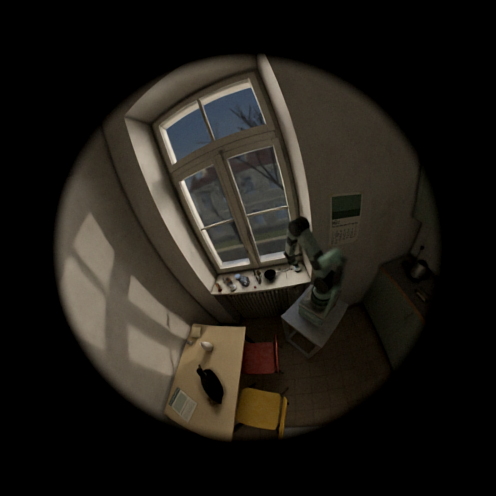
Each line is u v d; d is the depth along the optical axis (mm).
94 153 341
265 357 953
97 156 374
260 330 1631
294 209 1000
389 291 728
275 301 1392
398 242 698
